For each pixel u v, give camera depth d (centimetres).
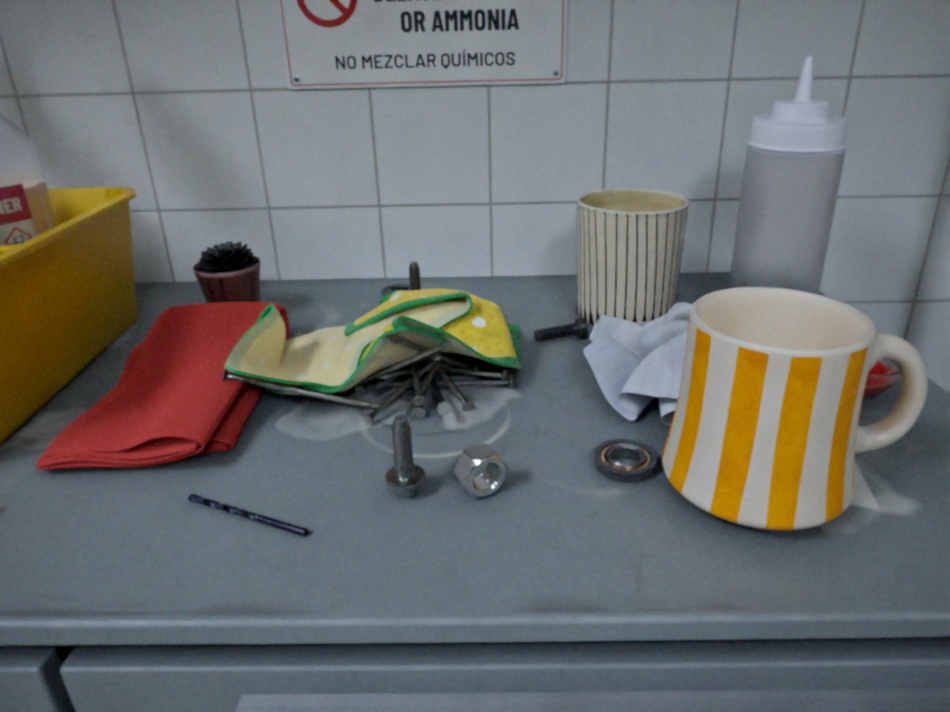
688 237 67.7
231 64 61.4
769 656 30.0
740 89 62.0
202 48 60.9
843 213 66.6
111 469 39.4
